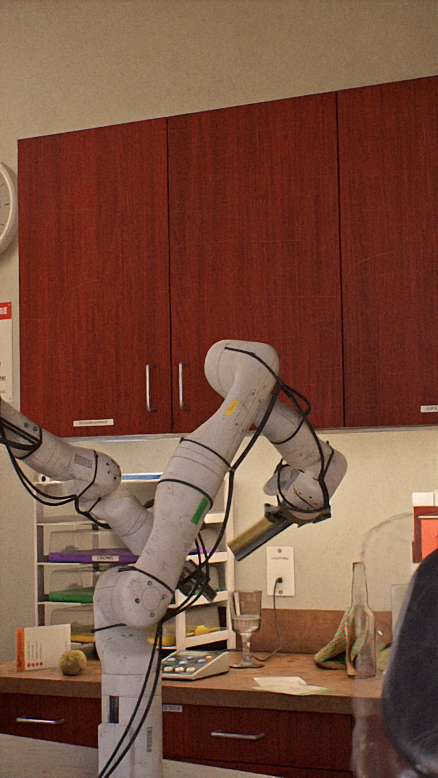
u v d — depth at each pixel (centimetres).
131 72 376.4
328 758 280.5
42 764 248.8
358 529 341.3
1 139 394.9
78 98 383.7
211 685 293.7
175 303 328.8
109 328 336.7
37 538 349.2
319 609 344.3
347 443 343.6
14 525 387.2
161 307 330.4
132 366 333.3
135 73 375.8
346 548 342.5
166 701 294.2
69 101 385.0
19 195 350.3
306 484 264.5
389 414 303.5
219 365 244.9
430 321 300.3
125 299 335.0
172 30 371.2
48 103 388.1
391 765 274.4
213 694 289.3
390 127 306.3
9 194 389.8
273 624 348.8
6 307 391.3
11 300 390.9
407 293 302.9
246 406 241.1
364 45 346.1
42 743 269.0
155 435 335.4
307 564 347.0
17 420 256.8
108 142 339.1
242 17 361.9
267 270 318.3
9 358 390.1
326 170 312.8
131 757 226.4
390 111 306.5
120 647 230.6
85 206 341.3
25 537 385.3
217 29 365.0
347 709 275.8
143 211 333.8
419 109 303.5
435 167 301.2
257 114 321.2
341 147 311.4
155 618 228.9
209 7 366.4
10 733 315.3
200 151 327.5
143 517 273.4
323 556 345.2
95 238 339.6
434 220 300.8
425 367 300.3
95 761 250.6
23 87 392.2
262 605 352.0
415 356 301.4
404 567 335.6
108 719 228.7
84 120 382.5
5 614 387.2
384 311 305.1
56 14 388.2
